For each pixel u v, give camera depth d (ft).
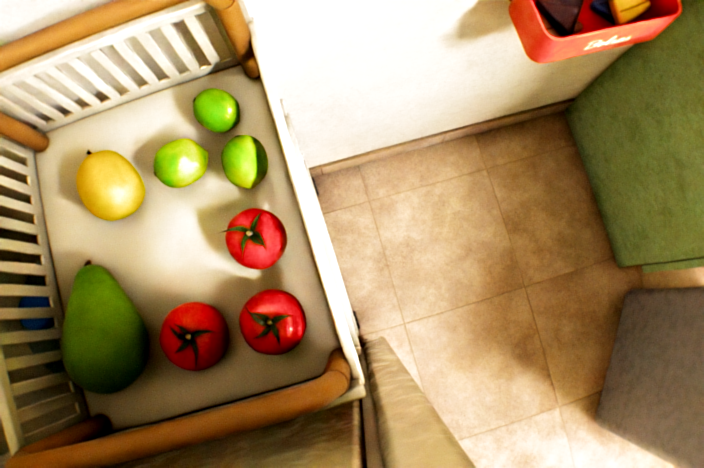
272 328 1.468
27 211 1.603
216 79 1.770
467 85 2.909
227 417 1.028
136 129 1.747
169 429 1.028
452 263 3.839
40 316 1.504
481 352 3.730
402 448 0.985
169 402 1.597
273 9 1.641
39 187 1.724
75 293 1.483
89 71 1.490
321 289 1.648
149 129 1.746
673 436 2.604
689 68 2.436
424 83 2.701
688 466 2.388
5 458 1.937
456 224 3.886
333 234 3.890
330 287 1.405
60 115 1.684
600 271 3.807
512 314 3.770
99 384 1.383
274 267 1.662
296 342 1.492
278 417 1.029
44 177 1.726
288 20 1.735
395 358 2.280
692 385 2.596
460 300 3.794
